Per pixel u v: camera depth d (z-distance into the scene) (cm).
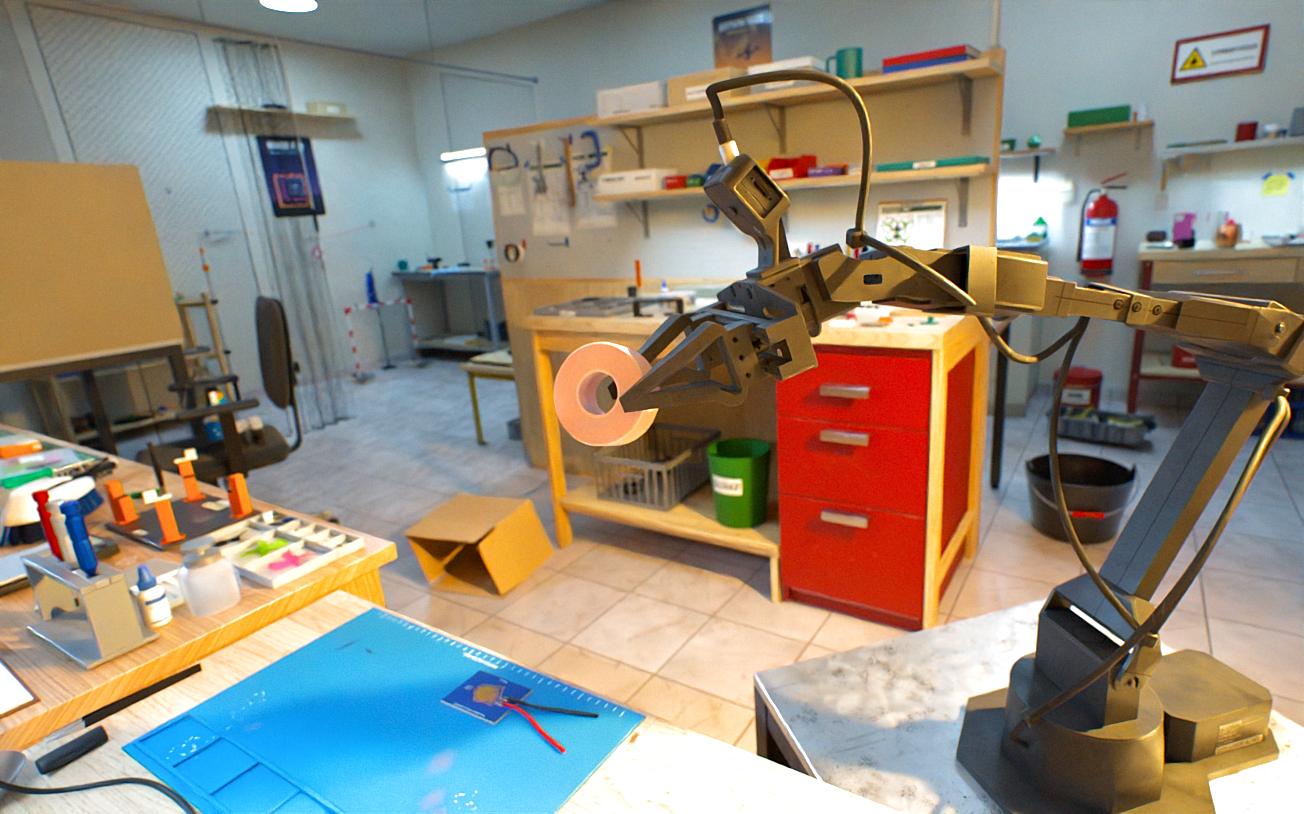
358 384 554.6
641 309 221.7
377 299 608.6
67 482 129.9
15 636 83.5
